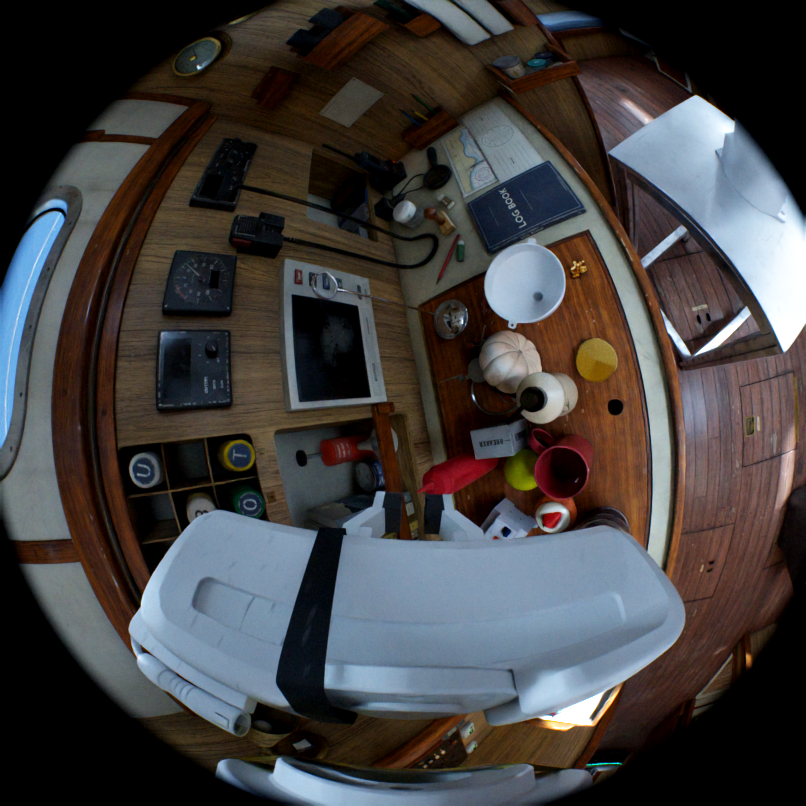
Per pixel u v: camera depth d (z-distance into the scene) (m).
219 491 0.376
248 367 0.339
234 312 0.329
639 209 0.692
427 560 0.082
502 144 0.381
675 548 0.234
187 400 0.252
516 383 0.369
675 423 0.259
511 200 0.396
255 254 0.356
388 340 0.564
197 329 0.283
